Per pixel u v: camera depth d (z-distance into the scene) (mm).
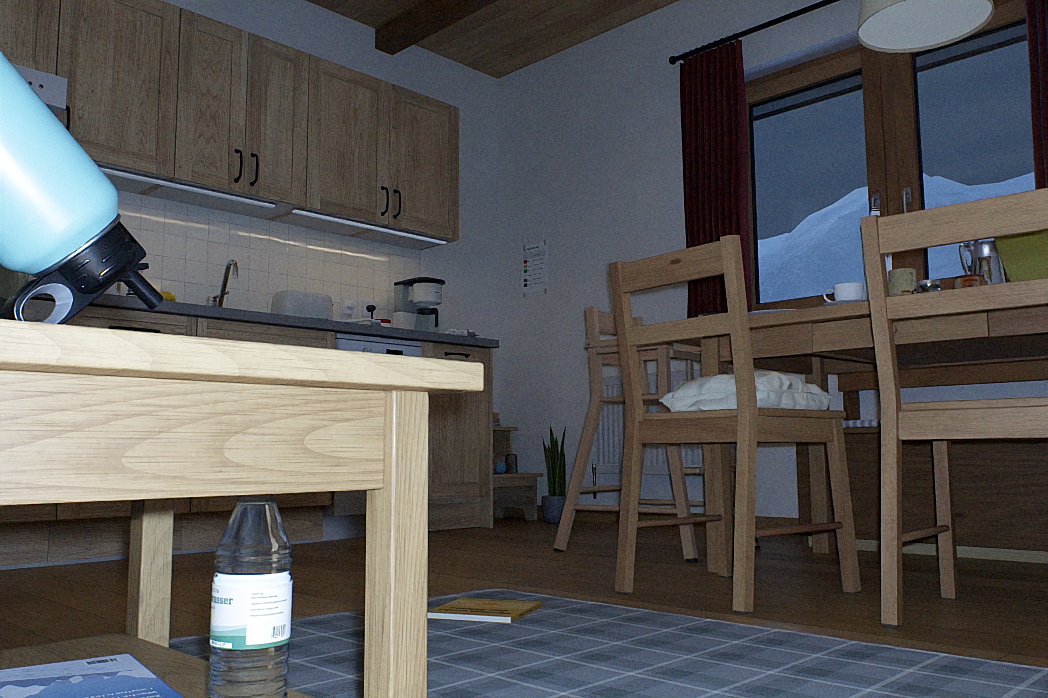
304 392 711
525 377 5033
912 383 3452
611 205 4684
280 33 4325
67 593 2325
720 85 4157
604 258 4689
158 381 628
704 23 4355
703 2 4369
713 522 2641
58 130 587
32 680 851
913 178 3688
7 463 555
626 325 2329
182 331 3251
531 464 4947
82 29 3331
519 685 1351
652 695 1290
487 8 4541
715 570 2624
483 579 2523
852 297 2452
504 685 1351
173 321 3222
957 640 1671
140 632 1085
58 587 2432
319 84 4063
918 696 1274
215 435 655
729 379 2229
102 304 3015
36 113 574
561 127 4986
